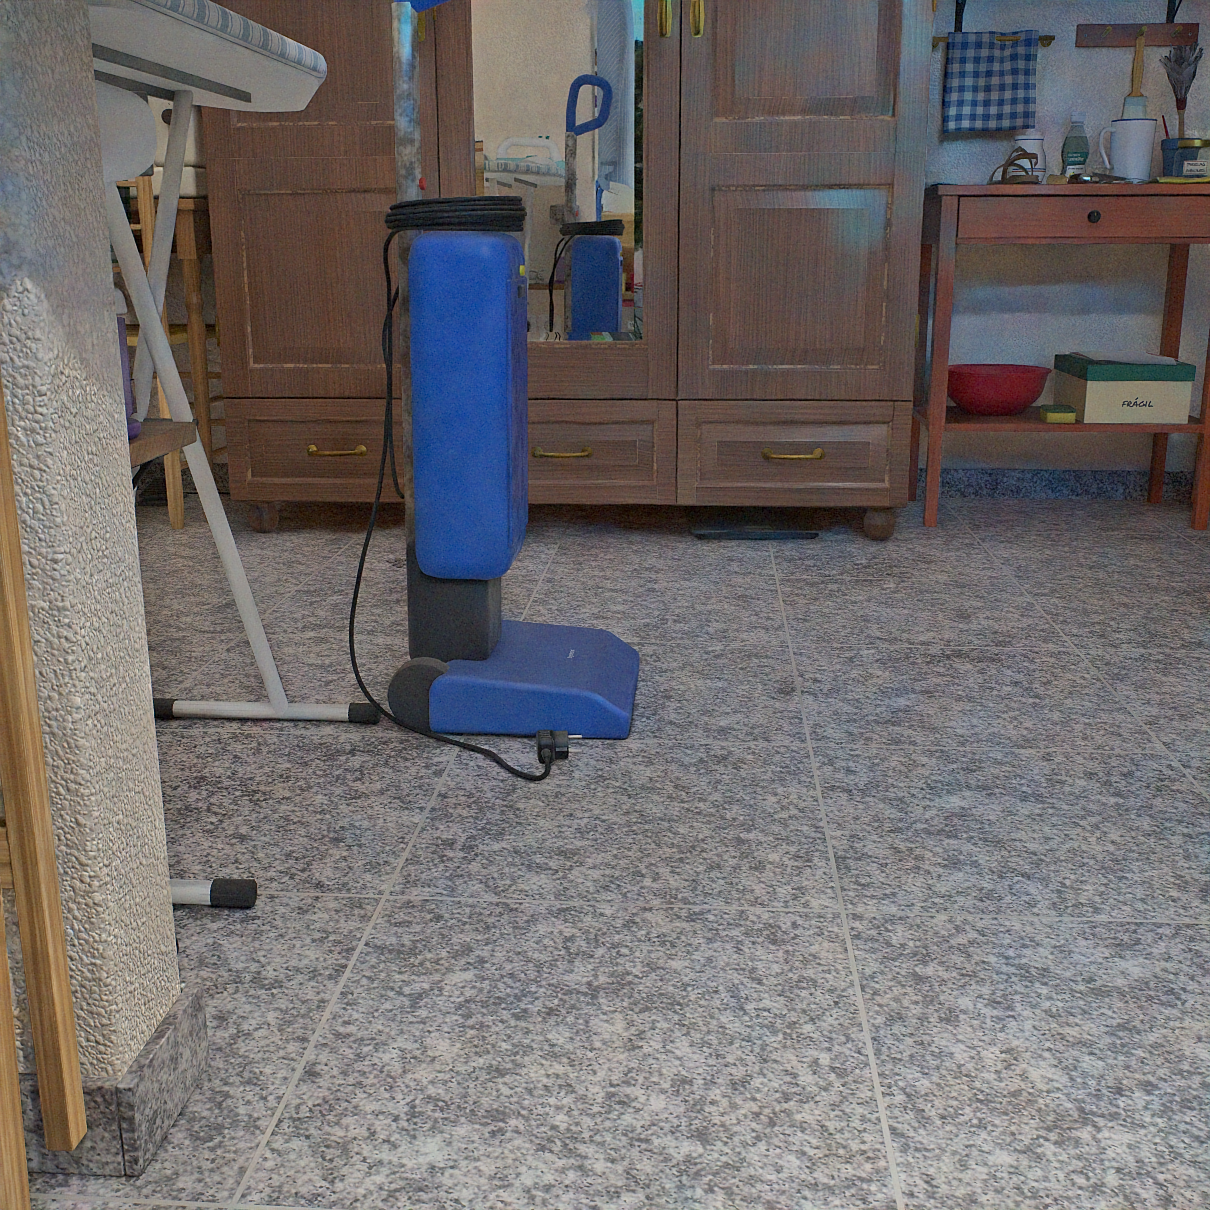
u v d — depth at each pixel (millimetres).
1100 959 1260
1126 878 1419
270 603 2513
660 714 1916
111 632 937
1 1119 834
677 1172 975
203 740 1824
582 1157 991
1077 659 2157
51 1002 905
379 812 1592
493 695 1809
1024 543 2977
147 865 1004
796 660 2159
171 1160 989
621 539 3035
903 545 2963
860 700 1971
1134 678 2063
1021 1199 945
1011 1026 1153
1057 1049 1120
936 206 3077
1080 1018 1164
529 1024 1160
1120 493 3465
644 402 2919
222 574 2733
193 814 1589
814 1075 1087
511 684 1806
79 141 876
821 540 3016
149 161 1065
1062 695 1988
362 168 2838
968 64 3173
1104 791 1642
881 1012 1176
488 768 1724
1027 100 3192
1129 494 3464
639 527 3160
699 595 2555
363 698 1989
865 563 2801
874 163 2757
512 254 1764
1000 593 2560
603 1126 1026
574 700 1802
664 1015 1173
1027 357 3408
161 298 1568
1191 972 1236
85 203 887
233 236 2895
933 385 3066
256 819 1574
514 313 1776
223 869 1449
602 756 1762
